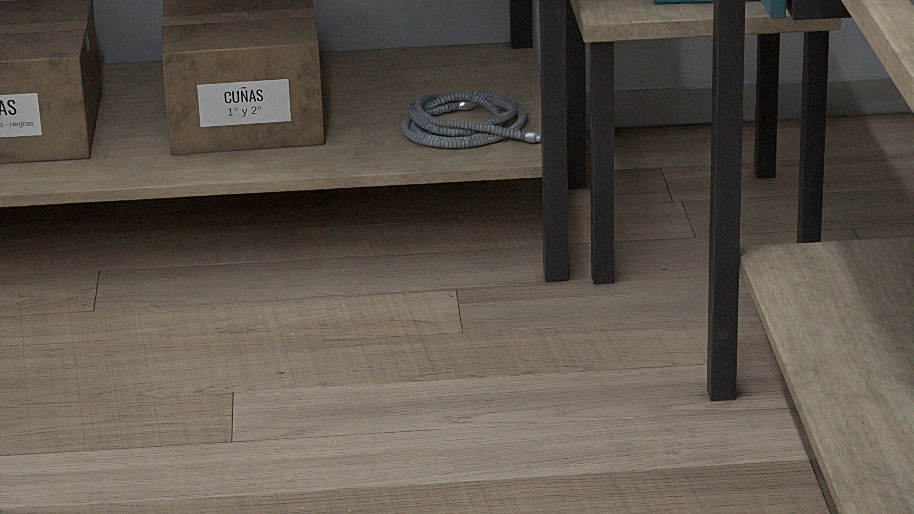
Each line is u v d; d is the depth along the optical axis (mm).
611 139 3540
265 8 3781
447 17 4091
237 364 3444
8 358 3482
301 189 3600
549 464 3165
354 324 3547
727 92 3105
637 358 3425
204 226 3877
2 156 3672
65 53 3625
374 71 3986
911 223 3809
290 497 3108
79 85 3630
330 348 3480
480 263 3723
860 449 2746
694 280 3647
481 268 3707
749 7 3488
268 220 3891
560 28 3477
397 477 3146
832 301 3087
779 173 4002
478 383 3372
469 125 3691
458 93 3804
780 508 3048
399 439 3236
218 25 3716
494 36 4112
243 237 3834
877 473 2697
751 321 3519
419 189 3985
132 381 3406
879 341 2984
